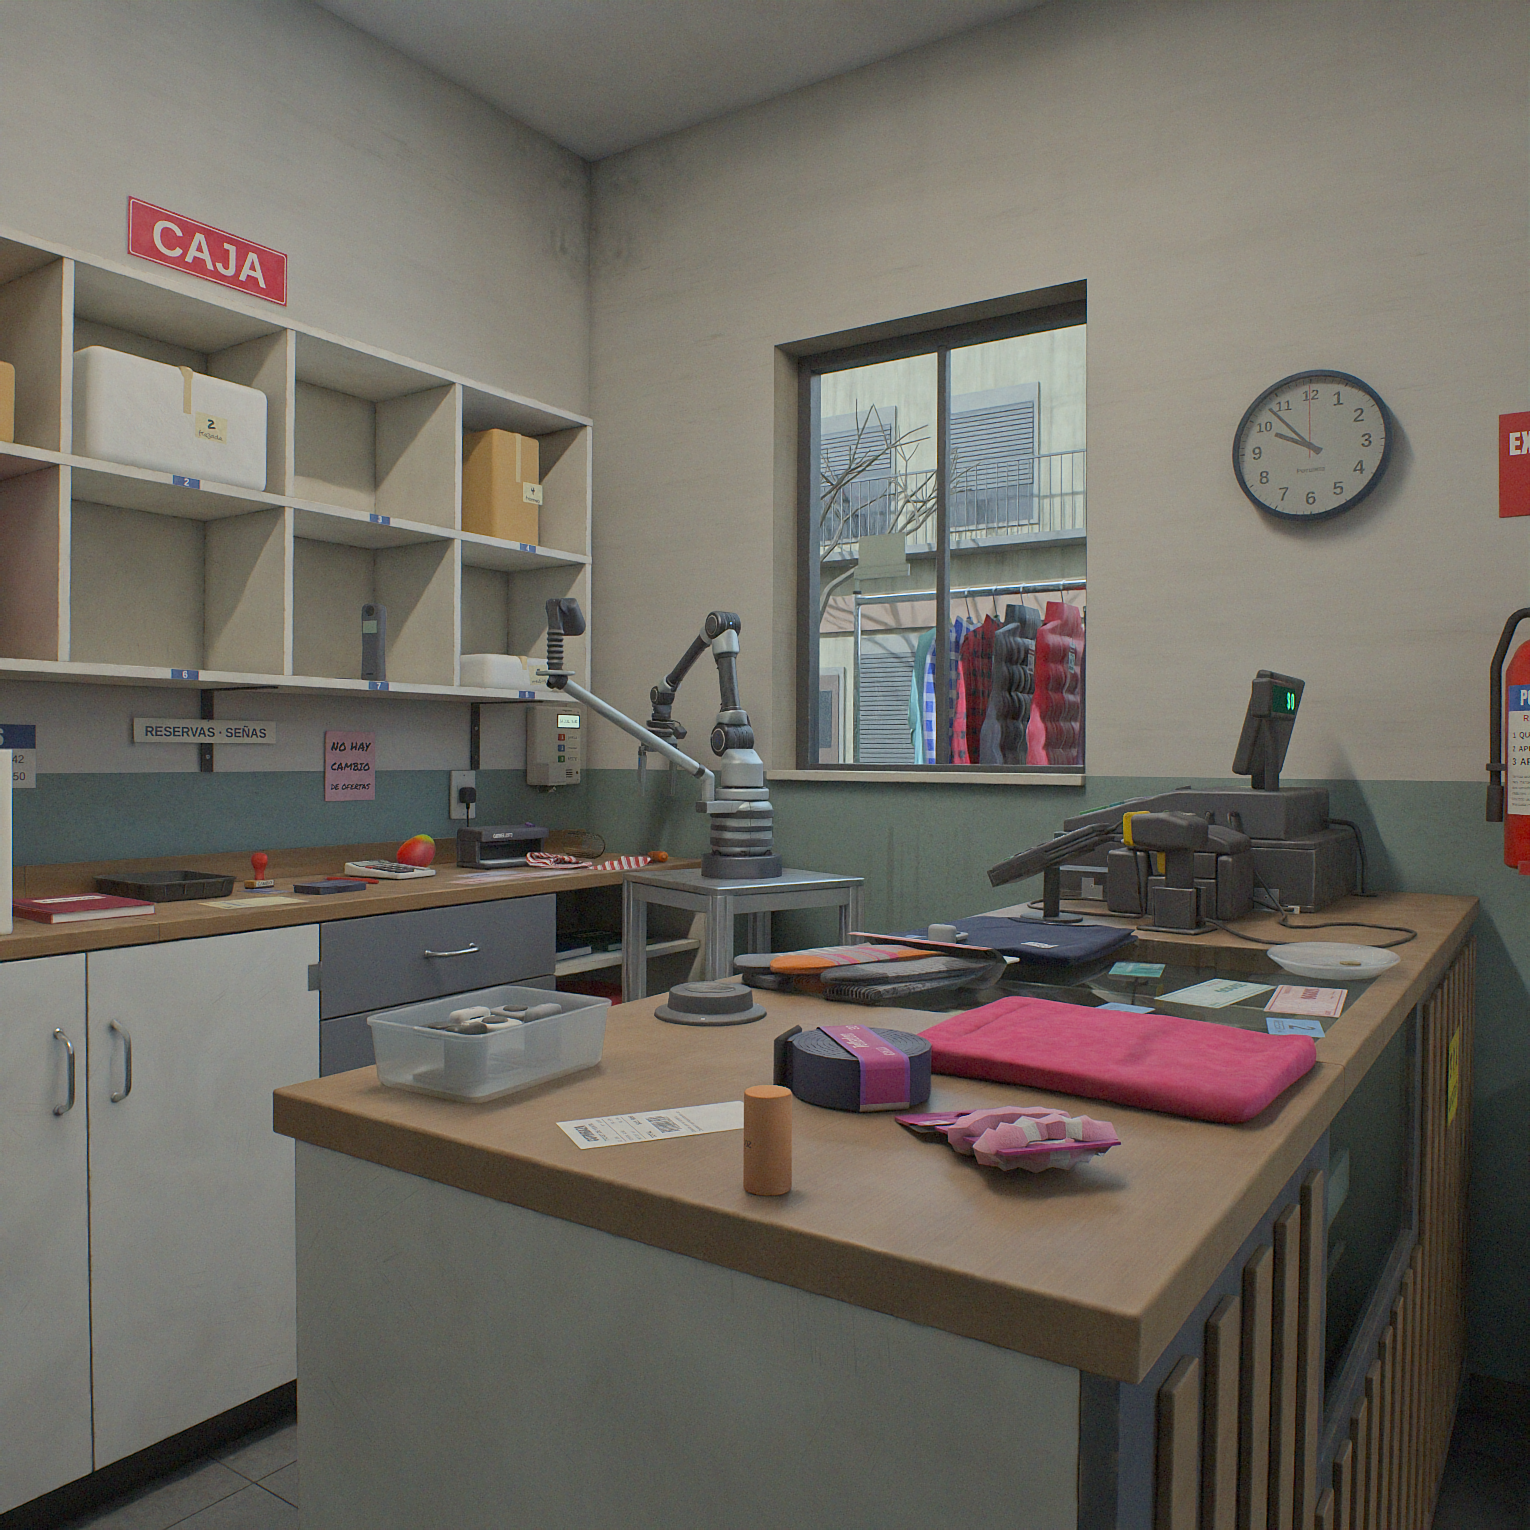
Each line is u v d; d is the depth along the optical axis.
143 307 2.131
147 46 2.281
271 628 2.266
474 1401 0.762
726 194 3.050
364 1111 0.818
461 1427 0.769
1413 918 1.827
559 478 2.962
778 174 2.963
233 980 1.969
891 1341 0.597
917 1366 0.589
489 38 2.720
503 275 3.046
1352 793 2.254
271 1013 2.027
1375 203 2.226
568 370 3.242
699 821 3.100
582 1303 0.710
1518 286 2.099
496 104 3.004
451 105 2.899
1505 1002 2.115
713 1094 0.868
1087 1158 0.700
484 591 2.996
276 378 2.259
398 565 2.679
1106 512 2.513
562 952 2.743
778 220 2.963
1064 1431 0.547
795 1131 0.783
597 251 3.290
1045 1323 0.547
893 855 2.792
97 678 2.054
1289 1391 0.806
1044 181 2.584
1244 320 2.358
